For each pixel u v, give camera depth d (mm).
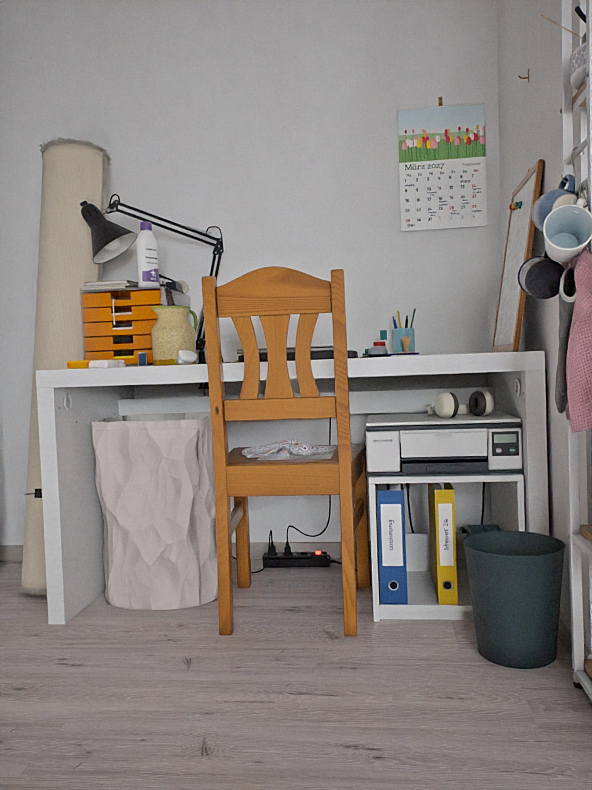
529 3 1959
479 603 1659
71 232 2393
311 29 2521
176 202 2606
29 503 2304
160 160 2606
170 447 2089
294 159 2549
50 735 1407
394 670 1634
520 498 1882
